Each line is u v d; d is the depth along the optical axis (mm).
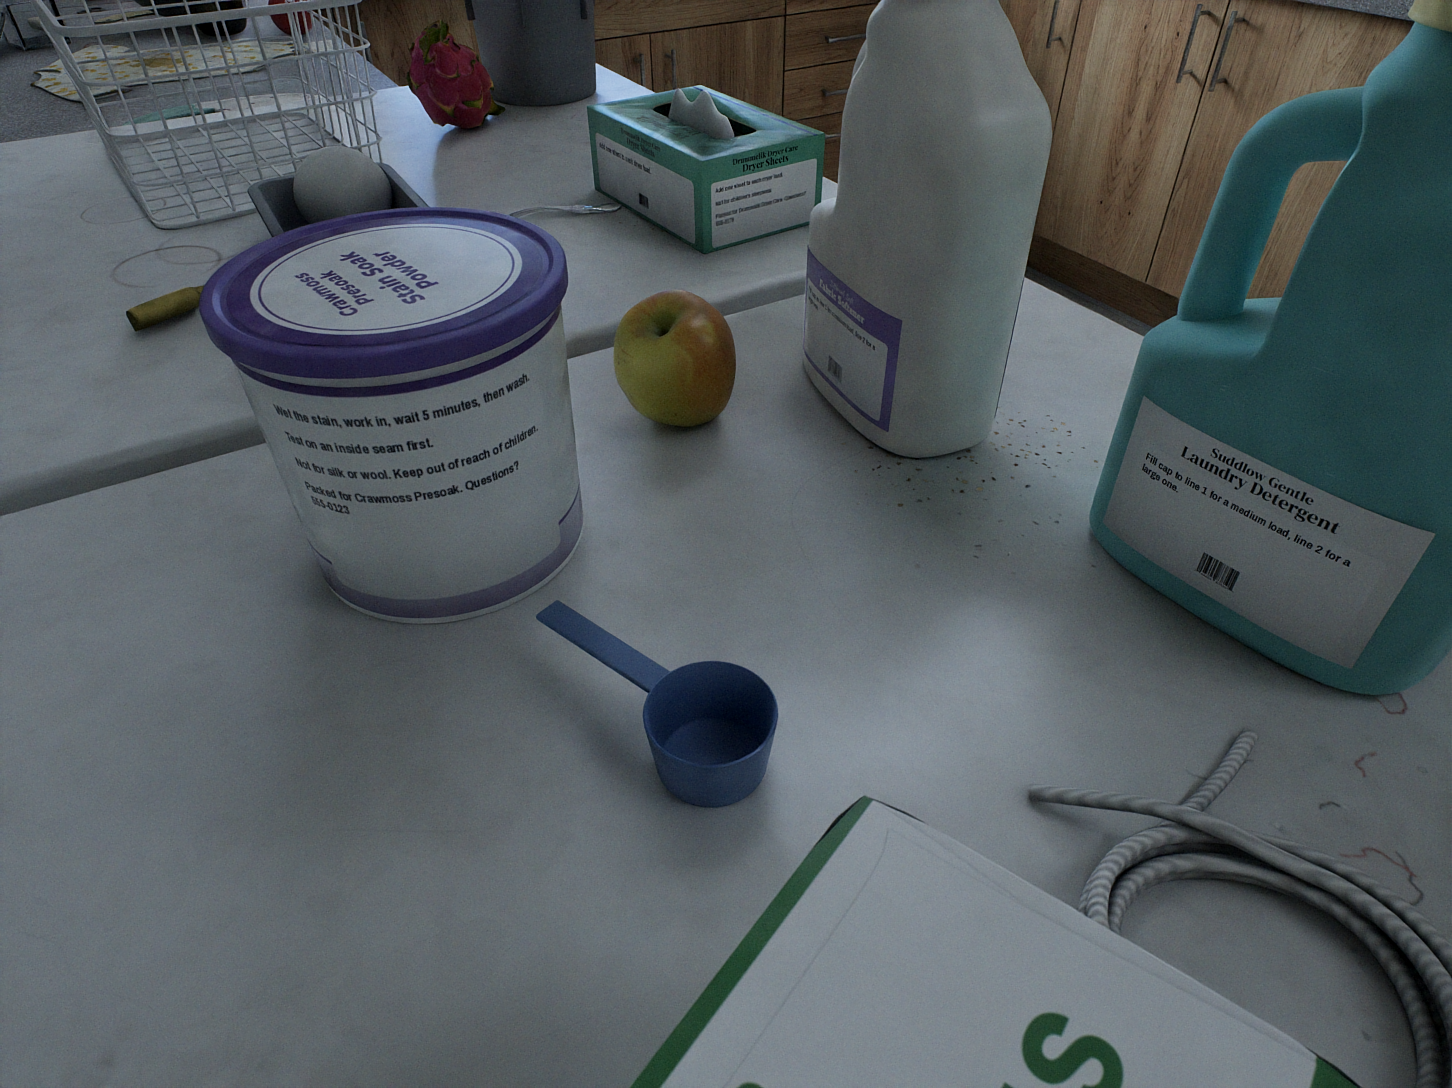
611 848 318
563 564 428
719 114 723
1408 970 277
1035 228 2825
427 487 354
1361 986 281
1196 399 361
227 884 309
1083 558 434
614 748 351
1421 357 293
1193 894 304
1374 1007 276
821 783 338
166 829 325
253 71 1383
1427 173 281
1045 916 174
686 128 722
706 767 308
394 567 379
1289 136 327
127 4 1795
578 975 285
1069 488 476
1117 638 394
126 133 953
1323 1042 269
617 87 1081
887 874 180
